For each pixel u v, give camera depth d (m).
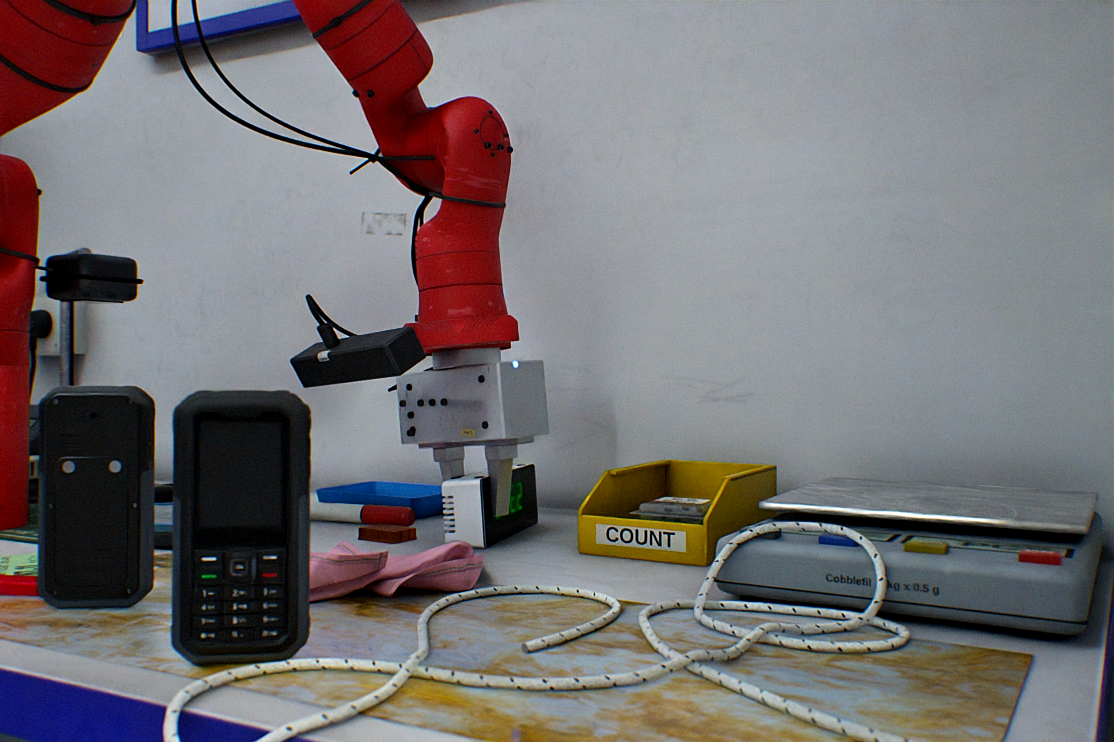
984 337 0.822
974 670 0.482
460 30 1.076
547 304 1.023
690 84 0.947
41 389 1.422
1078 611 0.526
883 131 0.862
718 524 0.753
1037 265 0.804
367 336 0.756
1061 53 0.796
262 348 1.216
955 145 0.834
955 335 0.833
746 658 0.499
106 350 1.355
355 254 1.146
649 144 0.968
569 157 1.011
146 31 1.281
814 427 0.889
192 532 0.483
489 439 0.793
